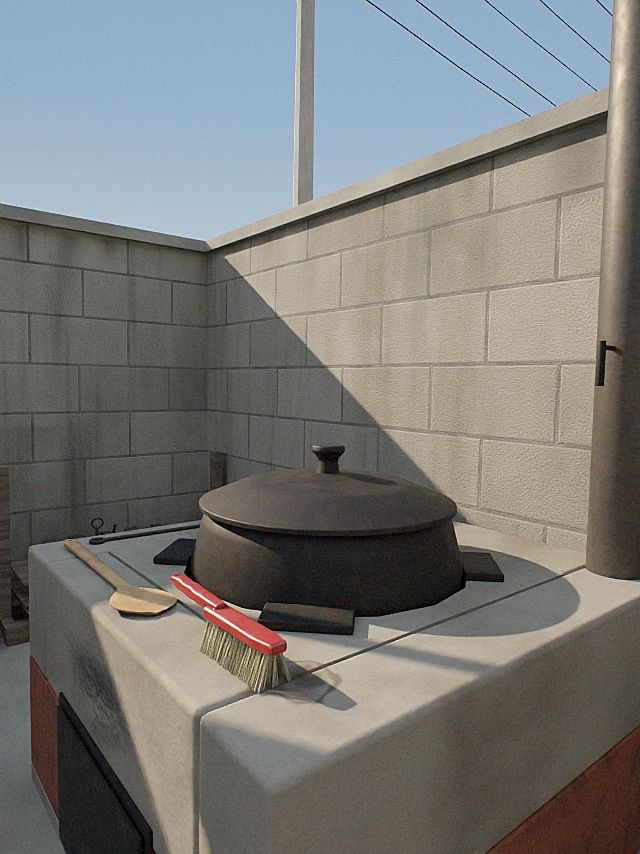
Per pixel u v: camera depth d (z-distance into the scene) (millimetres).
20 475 2310
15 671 1852
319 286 2108
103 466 2515
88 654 981
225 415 2674
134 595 1000
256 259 2430
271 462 2387
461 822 743
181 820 706
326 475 1178
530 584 1114
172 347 2679
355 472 1239
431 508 1086
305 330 2181
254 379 2470
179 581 893
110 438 2526
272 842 554
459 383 1632
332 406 2071
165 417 2680
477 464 1593
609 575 1160
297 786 565
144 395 2610
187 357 2730
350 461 2004
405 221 1772
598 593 1072
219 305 2687
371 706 684
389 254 1829
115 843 858
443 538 1078
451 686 733
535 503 1459
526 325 1464
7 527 2102
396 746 654
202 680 737
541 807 882
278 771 567
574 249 1361
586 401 1350
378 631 892
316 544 971
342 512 1006
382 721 654
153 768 771
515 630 904
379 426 1887
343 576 960
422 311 1730
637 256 1108
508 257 1498
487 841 785
